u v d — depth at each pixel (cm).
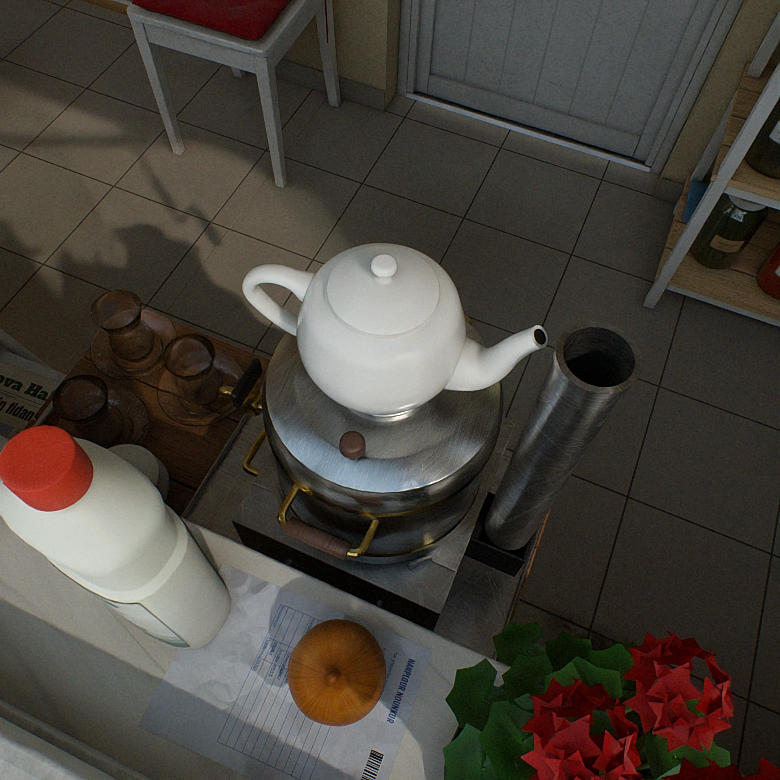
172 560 39.6
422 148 222.1
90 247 197.9
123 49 241.8
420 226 205.6
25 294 189.1
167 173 213.3
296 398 53.5
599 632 149.5
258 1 176.1
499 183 215.4
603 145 221.6
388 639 53.4
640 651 26.7
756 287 181.2
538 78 214.0
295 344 56.2
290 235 202.5
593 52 200.8
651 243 205.0
